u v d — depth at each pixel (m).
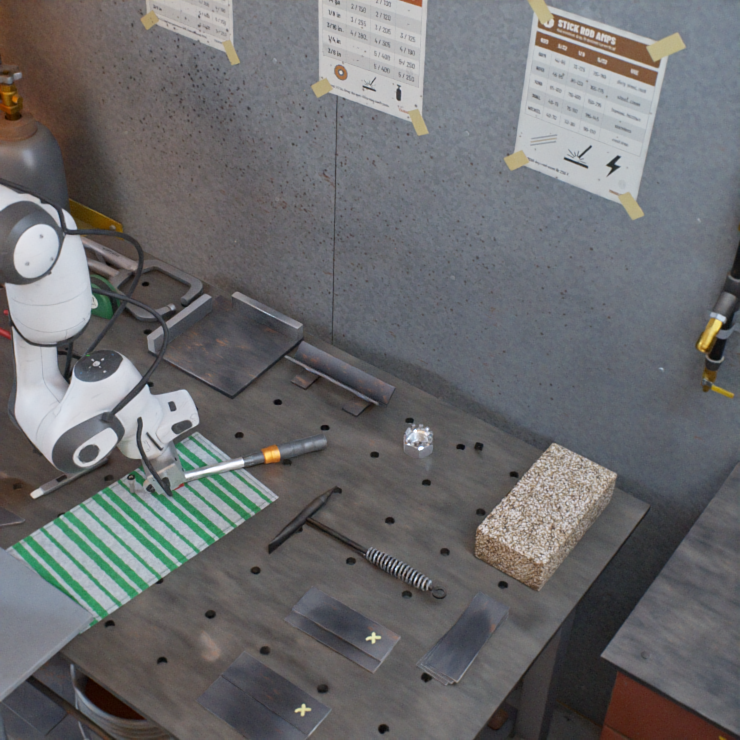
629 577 2.388
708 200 1.857
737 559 1.900
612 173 1.937
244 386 2.178
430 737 1.666
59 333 1.670
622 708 1.816
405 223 2.273
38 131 2.649
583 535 1.935
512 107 1.991
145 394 1.834
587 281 2.079
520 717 2.315
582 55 1.862
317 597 1.829
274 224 2.502
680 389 2.074
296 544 1.918
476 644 1.768
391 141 2.190
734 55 1.714
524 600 1.839
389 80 2.121
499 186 2.091
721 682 1.733
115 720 2.058
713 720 1.688
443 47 2.015
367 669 1.741
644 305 2.031
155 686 1.724
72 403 1.782
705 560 1.898
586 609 2.515
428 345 2.403
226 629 1.797
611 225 1.990
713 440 2.087
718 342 1.937
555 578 1.870
